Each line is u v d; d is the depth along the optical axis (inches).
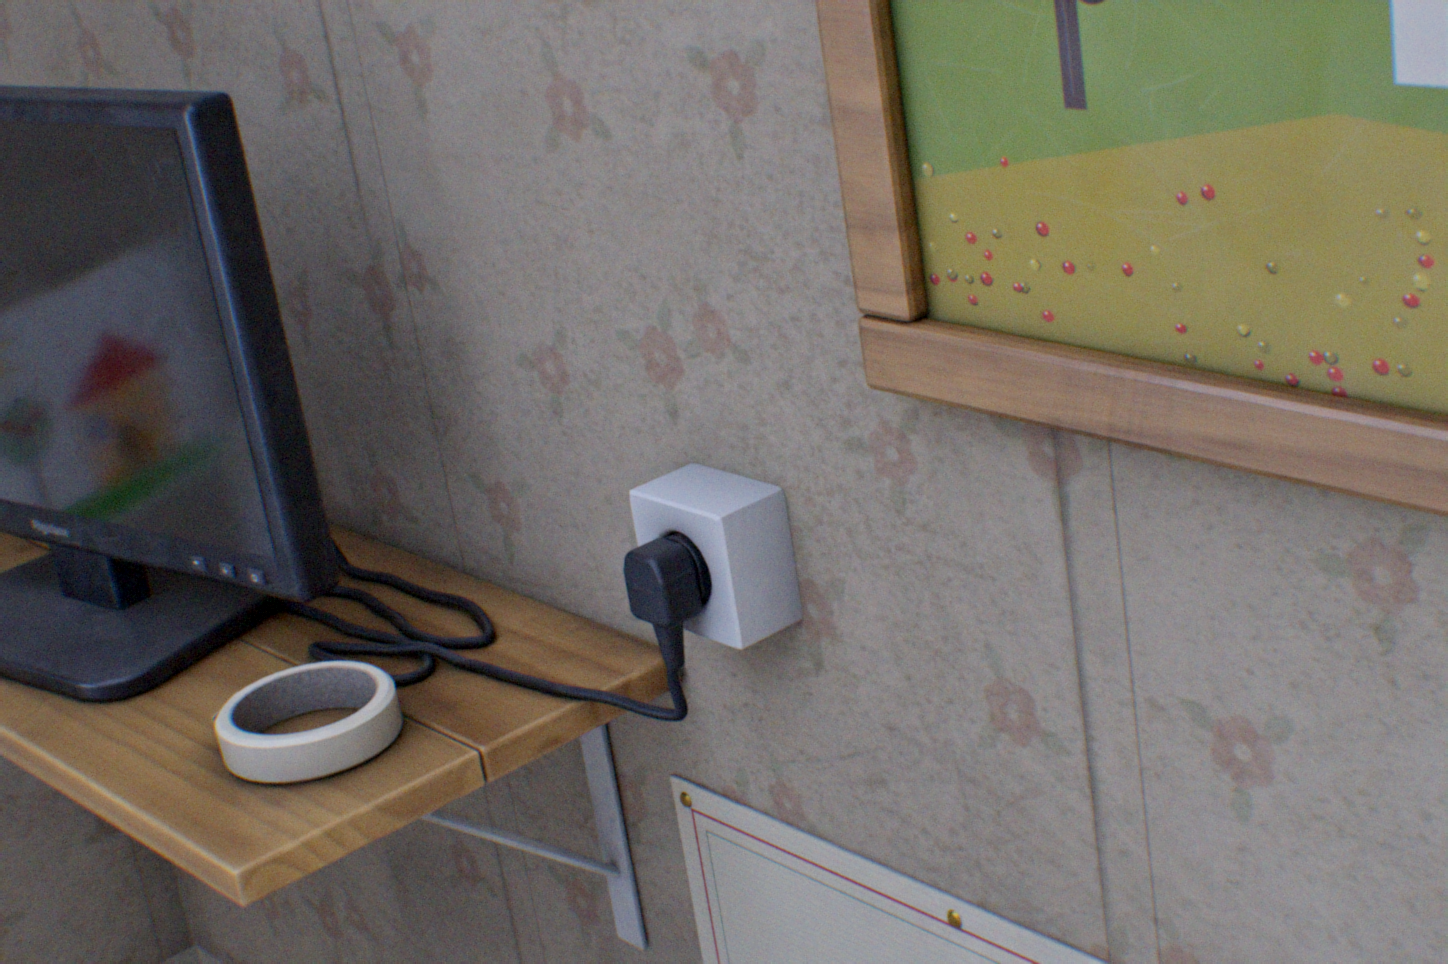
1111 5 35.51
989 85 37.98
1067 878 43.96
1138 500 39.18
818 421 44.90
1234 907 40.80
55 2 63.64
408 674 51.50
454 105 50.65
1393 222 33.01
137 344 51.02
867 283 41.08
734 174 44.27
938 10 38.27
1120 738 41.52
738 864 52.24
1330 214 33.78
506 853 60.75
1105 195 36.91
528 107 48.59
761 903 52.08
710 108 44.13
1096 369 37.60
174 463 51.81
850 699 47.18
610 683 50.14
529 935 61.36
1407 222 32.83
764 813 50.97
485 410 54.00
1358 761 37.47
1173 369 36.71
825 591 46.58
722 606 46.43
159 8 59.27
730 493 46.55
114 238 50.11
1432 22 31.45
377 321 56.36
